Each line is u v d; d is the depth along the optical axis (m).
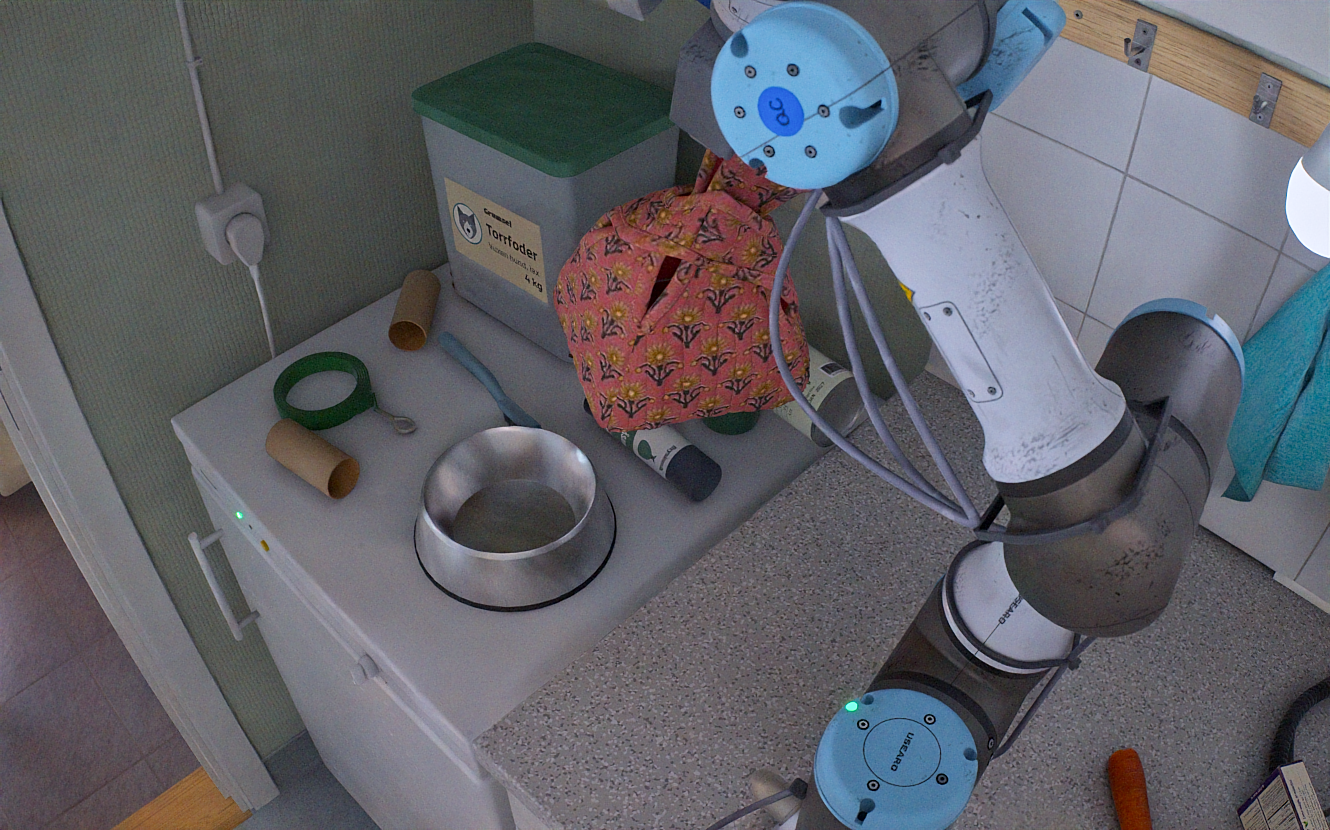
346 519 0.989
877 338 0.405
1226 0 0.382
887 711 0.554
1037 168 0.874
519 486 1.015
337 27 1.070
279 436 1.011
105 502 1.114
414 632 0.894
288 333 1.235
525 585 0.902
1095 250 0.871
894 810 0.509
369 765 1.252
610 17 1.177
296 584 1.002
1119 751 0.722
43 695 1.736
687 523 0.994
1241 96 0.692
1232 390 0.440
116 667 1.801
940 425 1.024
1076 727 0.766
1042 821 0.706
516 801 0.840
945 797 0.513
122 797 1.598
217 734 1.446
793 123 0.337
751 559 0.898
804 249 1.149
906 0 0.350
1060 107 0.826
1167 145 0.768
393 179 1.243
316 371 1.146
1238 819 0.691
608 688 0.800
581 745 0.762
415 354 1.173
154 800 1.599
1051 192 0.876
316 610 0.997
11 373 0.954
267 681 1.501
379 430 1.081
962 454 0.994
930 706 0.556
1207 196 0.763
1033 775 0.736
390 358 1.167
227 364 1.184
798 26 0.320
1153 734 0.756
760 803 0.588
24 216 0.892
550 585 0.911
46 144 0.875
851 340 0.418
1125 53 0.711
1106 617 0.385
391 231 1.282
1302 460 0.724
